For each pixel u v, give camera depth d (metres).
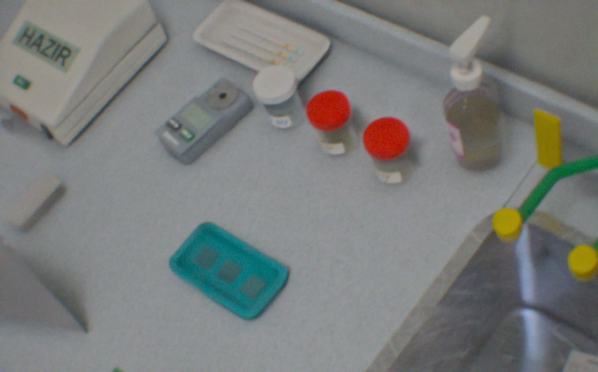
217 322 1.051
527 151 1.073
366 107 1.164
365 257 1.050
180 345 1.046
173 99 1.250
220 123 1.179
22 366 1.080
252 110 1.206
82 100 1.232
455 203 1.059
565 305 1.117
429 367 1.058
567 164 0.937
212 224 1.110
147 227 1.146
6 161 1.266
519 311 1.181
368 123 1.150
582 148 1.057
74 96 1.216
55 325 1.094
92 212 1.180
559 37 0.981
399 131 1.050
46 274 1.145
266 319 1.038
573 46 0.977
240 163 1.165
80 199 1.196
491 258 1.064
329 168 1.128
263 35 1.267
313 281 1.050
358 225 1.075
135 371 1.041
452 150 1.067
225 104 1.186
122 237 1.147
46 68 1.242
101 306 1.100
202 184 1.161
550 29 0.981
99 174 1.211
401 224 1.062
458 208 1.055
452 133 1.031
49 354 1.081
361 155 1.127
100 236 1.156
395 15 1.157
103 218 1.170
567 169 0.935
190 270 1.093
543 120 0.952
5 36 1.296
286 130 1.175
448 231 1.042
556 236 1.005
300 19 1.257
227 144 1.186
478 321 1.119
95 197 1.192
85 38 1.228
